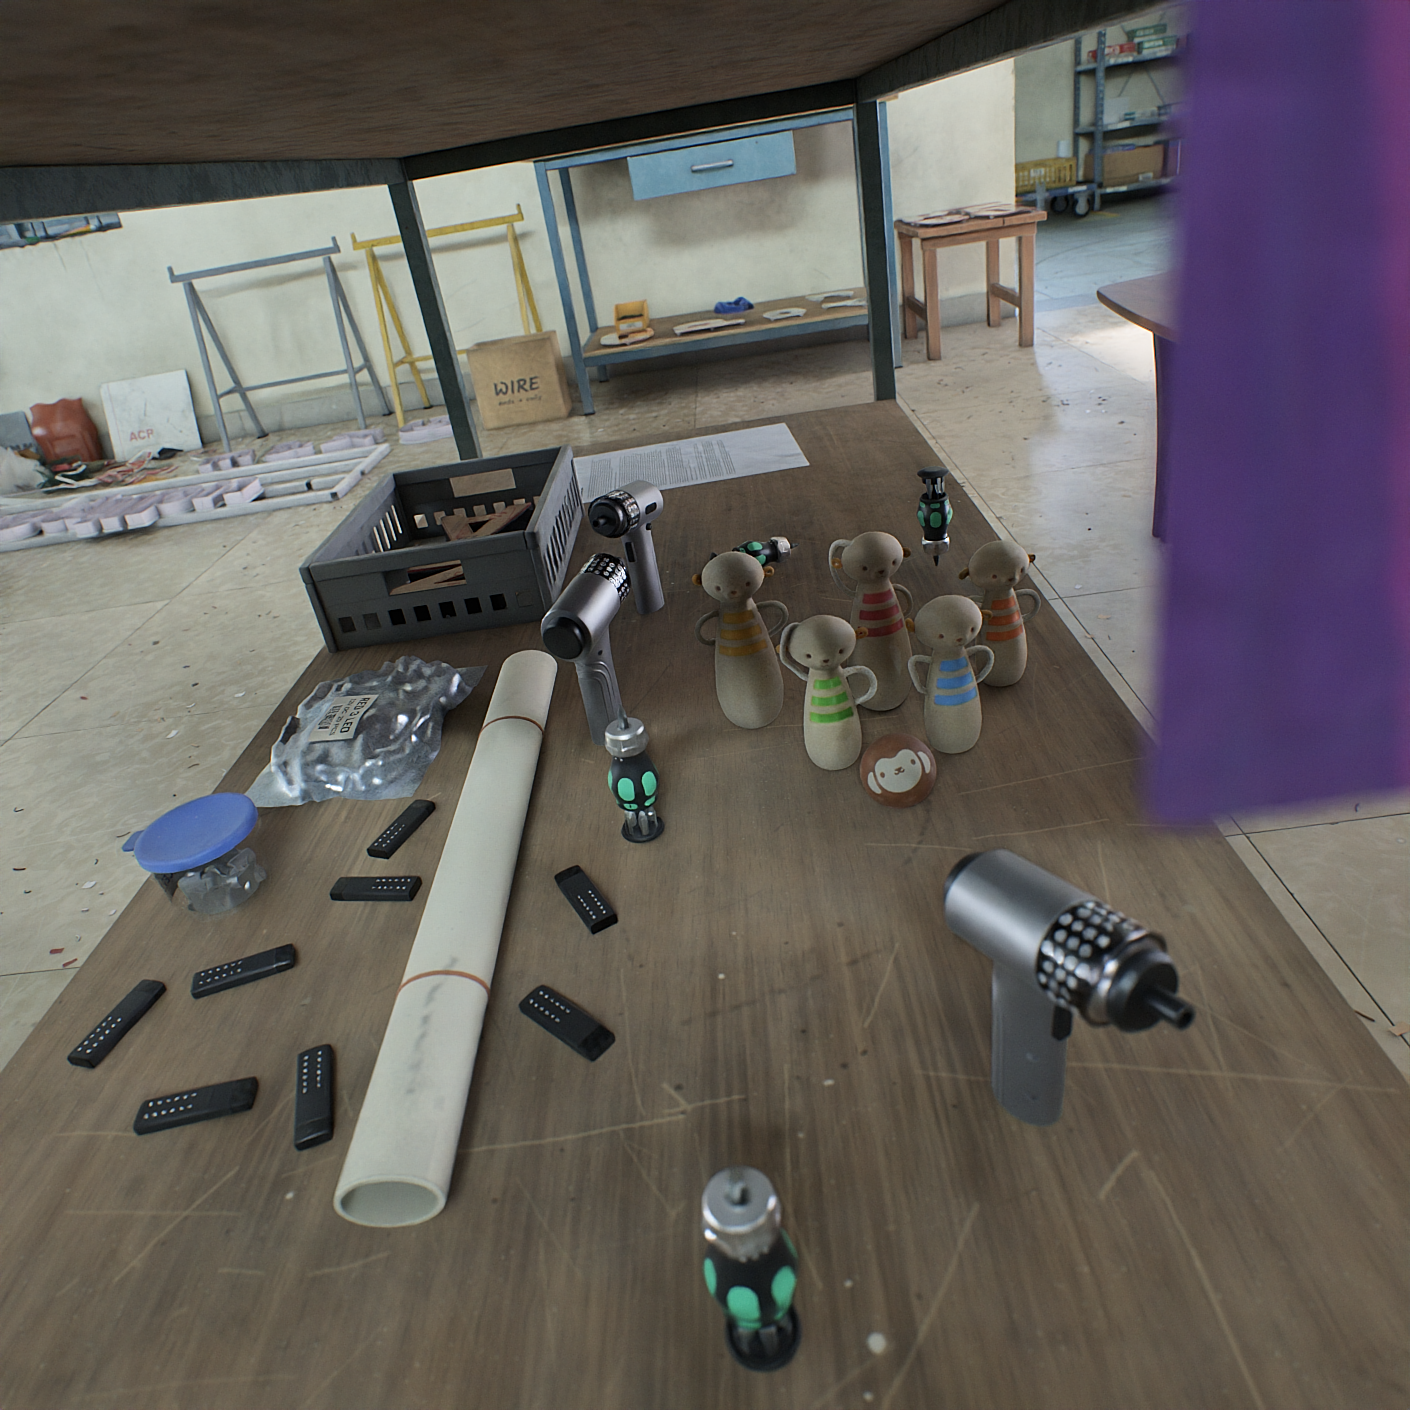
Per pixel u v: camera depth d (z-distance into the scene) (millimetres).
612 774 769
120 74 464
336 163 1430
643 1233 502
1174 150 78
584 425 3045
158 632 2002
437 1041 586
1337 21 74
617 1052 610
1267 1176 478
